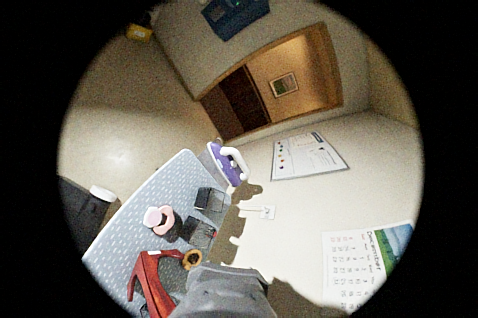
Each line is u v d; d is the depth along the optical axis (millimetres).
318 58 1019
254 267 297
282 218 425
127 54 386
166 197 235
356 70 413
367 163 327
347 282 105
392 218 121
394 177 181
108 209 373
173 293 138
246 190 721
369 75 360
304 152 698
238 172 488
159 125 860
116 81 395
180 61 882
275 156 863
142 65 581
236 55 757
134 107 607
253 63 1518
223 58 807
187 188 302
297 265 236
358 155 396
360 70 388
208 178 391
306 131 956
